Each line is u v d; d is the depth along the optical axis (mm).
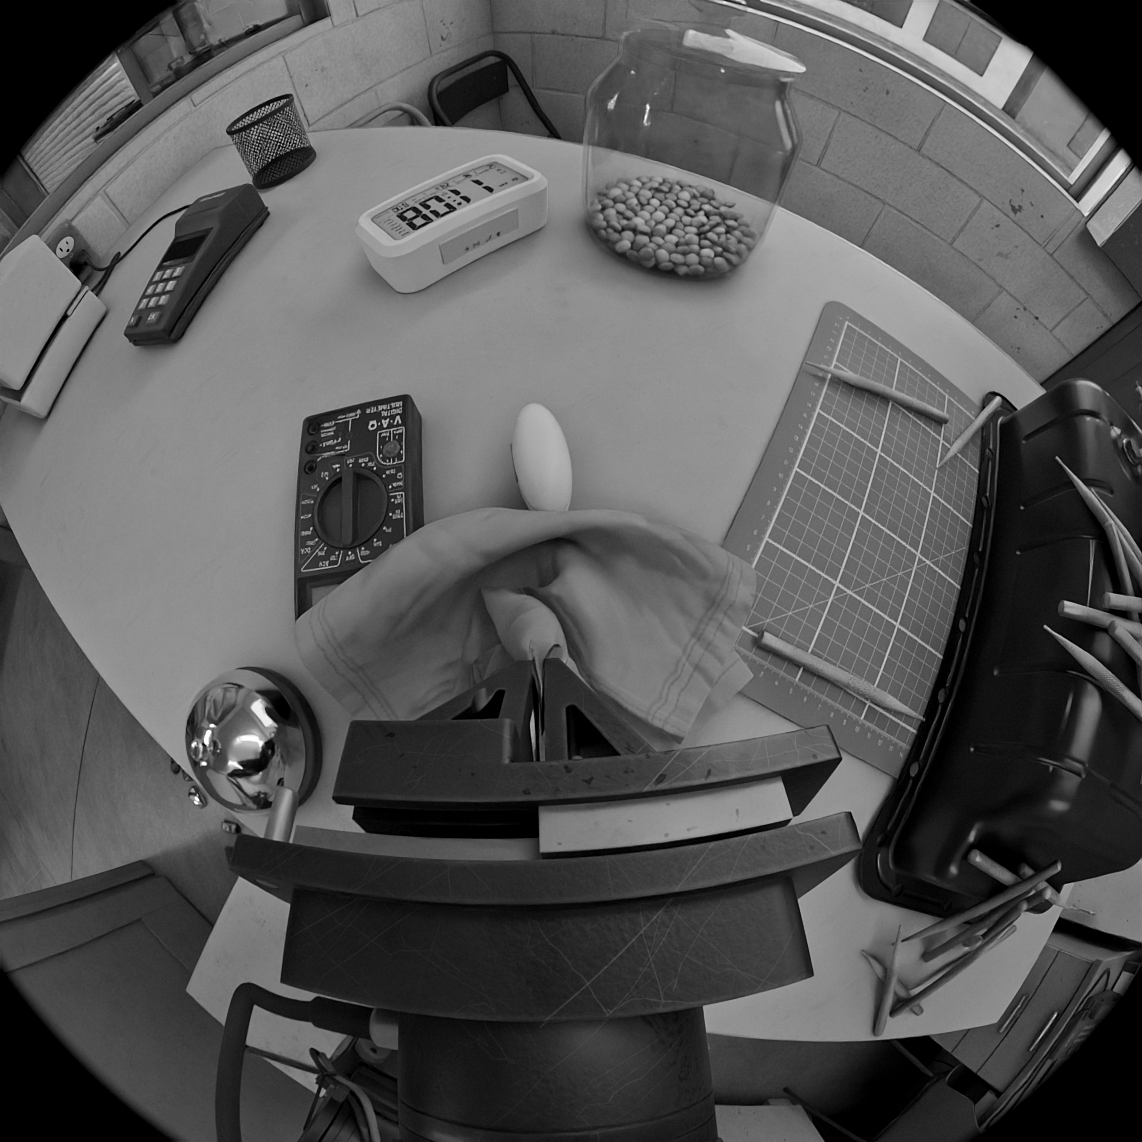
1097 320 562
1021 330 809
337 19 352
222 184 350
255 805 183
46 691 1051
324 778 221
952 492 260
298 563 222
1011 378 293
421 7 457
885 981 181
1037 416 222
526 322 281
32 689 1046
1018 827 141
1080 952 369
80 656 1095
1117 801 109
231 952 268
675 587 232
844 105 581
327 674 199
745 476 260
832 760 70
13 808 894
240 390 272
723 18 484
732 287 293
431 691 228
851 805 221
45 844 887
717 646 222
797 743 73
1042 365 840
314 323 283
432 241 253
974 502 259
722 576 225
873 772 224
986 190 542
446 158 332
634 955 52
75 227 260
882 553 249
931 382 280
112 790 999
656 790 69
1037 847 140
